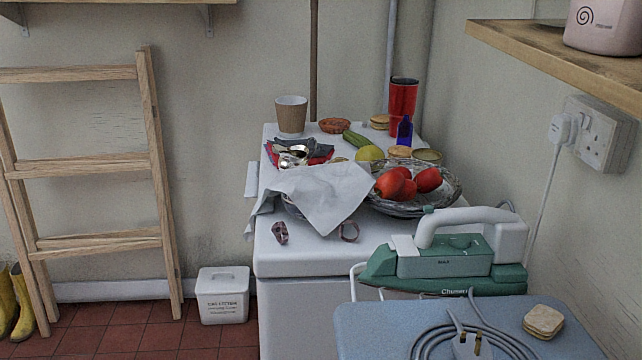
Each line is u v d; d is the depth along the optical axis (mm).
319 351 1077
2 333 1924
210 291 1924
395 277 846
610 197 815
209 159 1894
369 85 1814
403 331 741
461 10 1458
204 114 1817
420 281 839
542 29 652
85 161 1730
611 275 817
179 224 2007
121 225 1990
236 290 1931
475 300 807
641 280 750
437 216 813
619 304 800
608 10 484
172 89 1769
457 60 1498
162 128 1828
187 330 1977
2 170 1634
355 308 786
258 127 1853
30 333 1937
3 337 1923
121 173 1893
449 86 1573
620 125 747
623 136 756
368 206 1149
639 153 748
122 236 1932
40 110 1768
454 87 1528
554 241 984
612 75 427
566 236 943
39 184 1889
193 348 1891
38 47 1676
